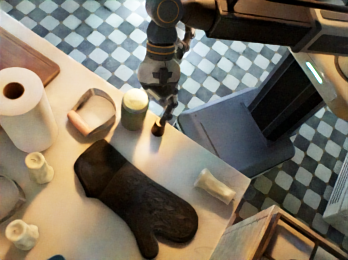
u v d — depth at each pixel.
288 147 1.803
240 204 1.888
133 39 2.234
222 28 0.671
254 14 0.668
